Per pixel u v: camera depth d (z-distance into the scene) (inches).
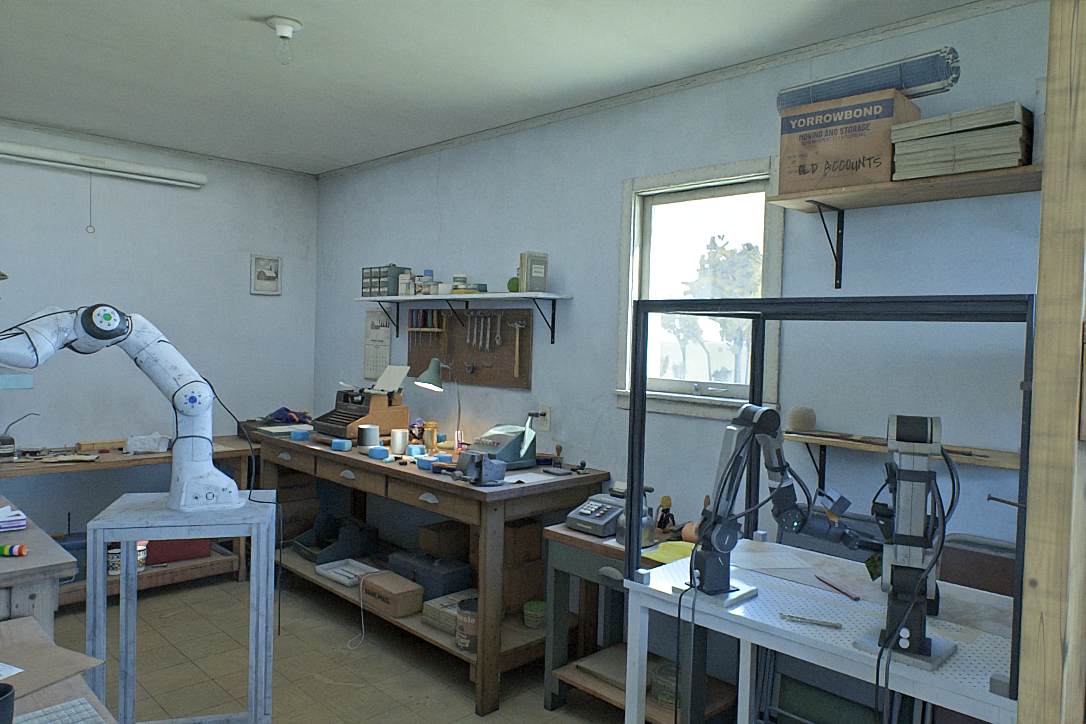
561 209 136.39
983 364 88.11
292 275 195.57
